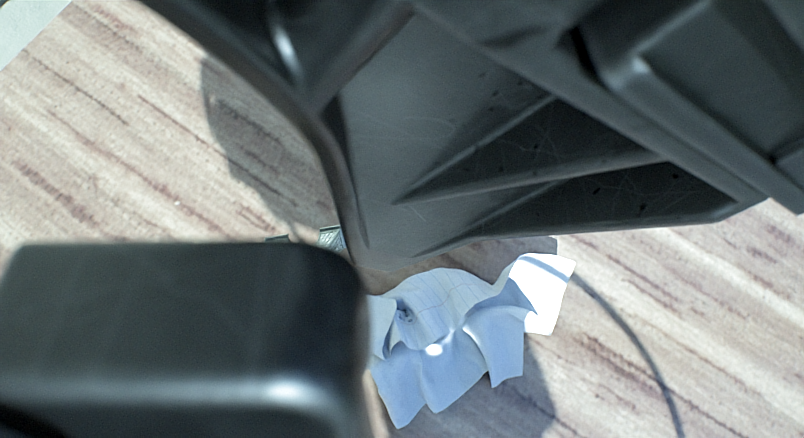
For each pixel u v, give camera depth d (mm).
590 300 372
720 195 82
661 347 365
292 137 398
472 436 346
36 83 403
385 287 370
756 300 376
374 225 110
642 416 352
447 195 93
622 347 364
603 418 351
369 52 52
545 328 351
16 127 393
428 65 71
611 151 71
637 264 380
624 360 362
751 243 387
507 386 355
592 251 382
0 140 390
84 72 407
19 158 387
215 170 389
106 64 409
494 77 75
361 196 99
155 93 404
